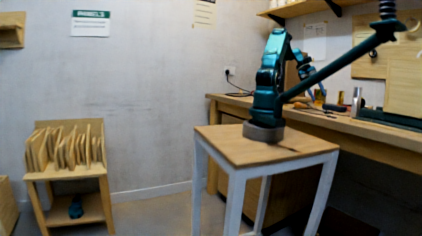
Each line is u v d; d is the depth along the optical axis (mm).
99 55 1224
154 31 1364
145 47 1357
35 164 875
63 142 1028
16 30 877
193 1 1451
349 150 645
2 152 992
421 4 679
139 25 1308
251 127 644
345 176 1200
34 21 982
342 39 1184
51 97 1120
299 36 1518
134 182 1477
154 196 1561
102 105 1288
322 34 1319
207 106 1661
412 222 744
